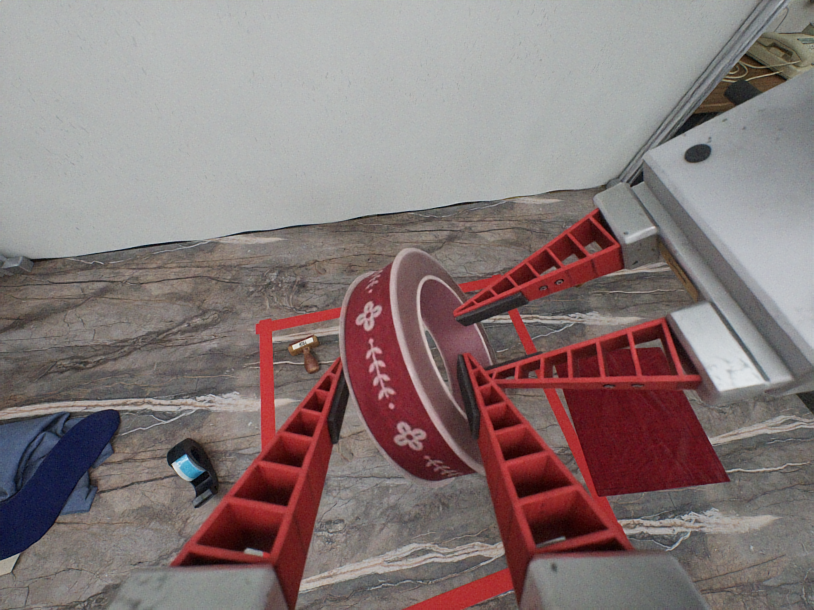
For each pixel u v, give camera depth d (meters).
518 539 0.062
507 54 0.566
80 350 0.597
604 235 0.115
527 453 0.086
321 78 0.519
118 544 0.461
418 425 0.100
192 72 0.473
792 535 0.534
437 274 0.163
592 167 0.885
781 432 0.623
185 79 0.479
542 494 0.066
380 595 0.455
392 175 0.736
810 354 0.068
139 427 0.539
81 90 0.456
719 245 0.084
